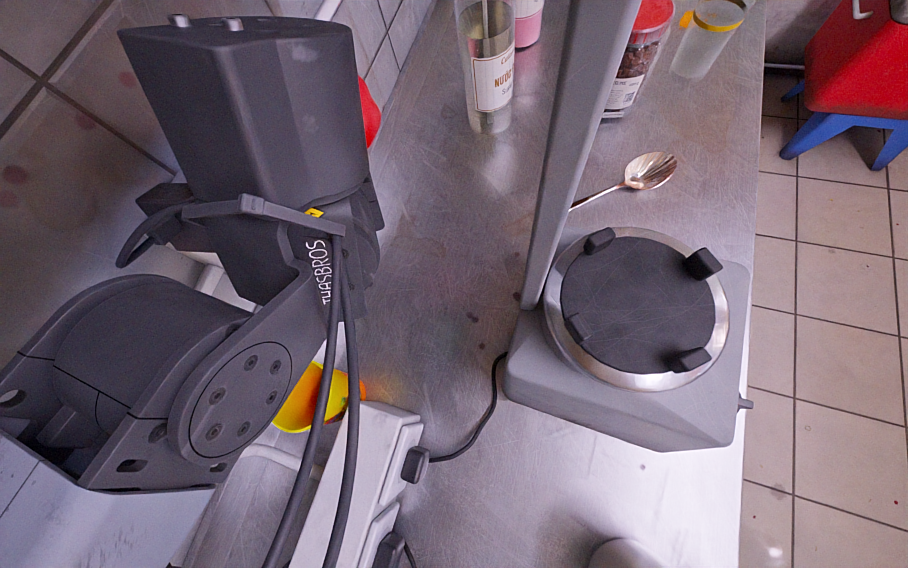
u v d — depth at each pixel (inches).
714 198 20.74
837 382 45.04
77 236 9.67
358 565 14.07
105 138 9.76
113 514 3.75
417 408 19.30
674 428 12.70
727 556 15.24
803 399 45.02
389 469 15.08
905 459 41.46
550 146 5.52
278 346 5.19
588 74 4.18
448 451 18.33
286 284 6.02
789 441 43.74
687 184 21.29
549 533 16.48
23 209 8.56
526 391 15.34
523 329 14.49
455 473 17.93
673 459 16.72
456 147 24.88
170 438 4.09
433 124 25.91
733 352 13.07
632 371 11.46
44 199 8.87
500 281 21.03
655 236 13.02
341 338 21.35
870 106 45.96
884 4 39.18
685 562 15.38
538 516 16.77
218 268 12.82
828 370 45.63
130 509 3.92
